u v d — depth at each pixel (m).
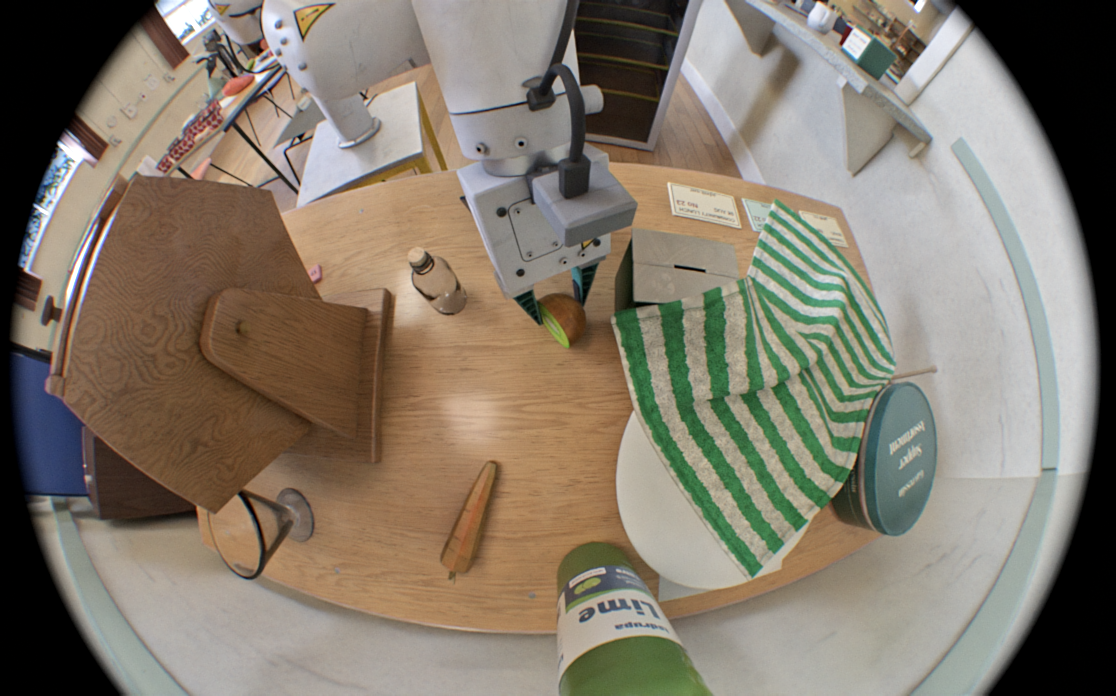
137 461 0.059
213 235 0.115
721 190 0.364
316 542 0.266
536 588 0.265
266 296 0.159
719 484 0.275
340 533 0.271
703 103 1.365
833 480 0.243
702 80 1.283
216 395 0.130
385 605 0.255
